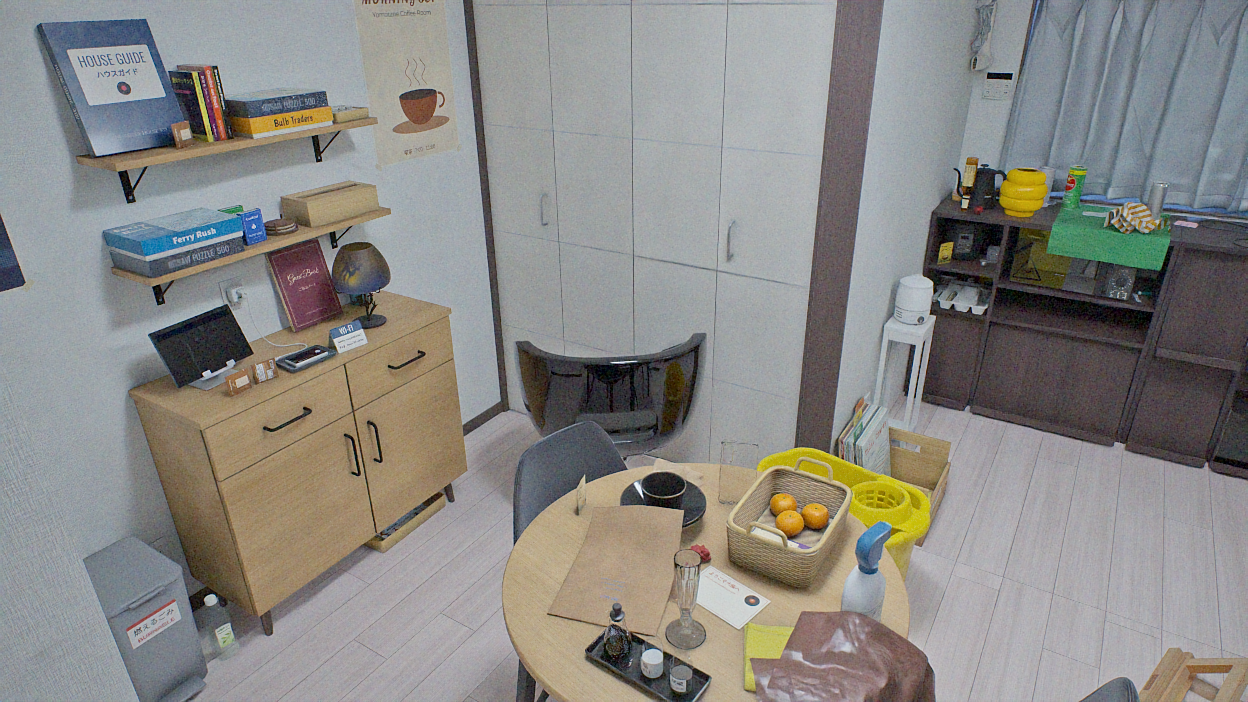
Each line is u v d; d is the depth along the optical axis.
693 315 2.870
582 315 3.166
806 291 2.587
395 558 2.704
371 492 2.547
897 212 2.834
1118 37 3.161
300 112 2.203
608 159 2.815
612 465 1.900
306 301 2.519
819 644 1.343
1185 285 2.987
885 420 2.935
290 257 2.475
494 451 3.319
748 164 2.530
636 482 1.750
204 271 2.271
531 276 3.238
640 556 1.579
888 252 2.854
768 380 2.799
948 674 2.213
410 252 2.933
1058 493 2.984
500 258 3.297
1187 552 2.666
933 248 3.476
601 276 3.036
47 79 1.842
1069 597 2.481
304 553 2.366
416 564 2.674
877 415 2.905
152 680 2.097
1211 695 2.109
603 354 3.184
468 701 2.156
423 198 2.928
